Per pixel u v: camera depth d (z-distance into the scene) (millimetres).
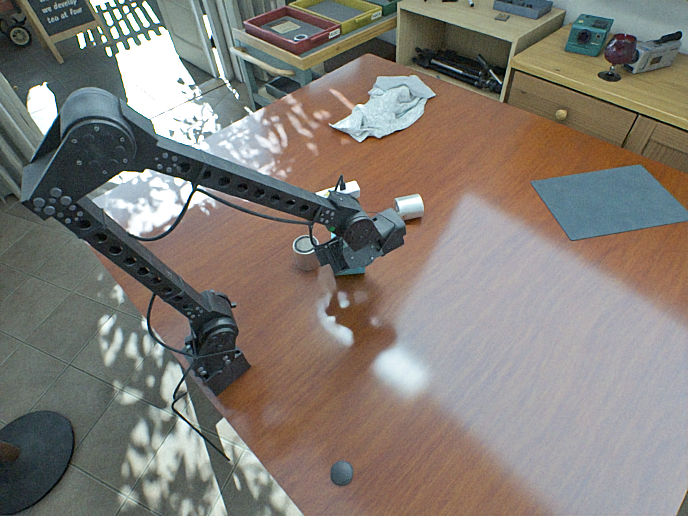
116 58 3810
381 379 808
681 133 1213
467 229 1046
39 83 3600
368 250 757
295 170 1246
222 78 3370
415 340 857
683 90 1282
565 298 897
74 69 3729
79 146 397
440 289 934
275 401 794
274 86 2184
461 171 1192
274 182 585
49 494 1442
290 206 635
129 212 1176
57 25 3705
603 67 1402
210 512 1380
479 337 851
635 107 1265
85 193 432
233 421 774
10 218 2434
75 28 3793
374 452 723
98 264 2145
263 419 773
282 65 1801
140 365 1751
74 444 1548
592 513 640
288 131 1384
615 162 1175
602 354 808
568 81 1373
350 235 688
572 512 643
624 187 1102
